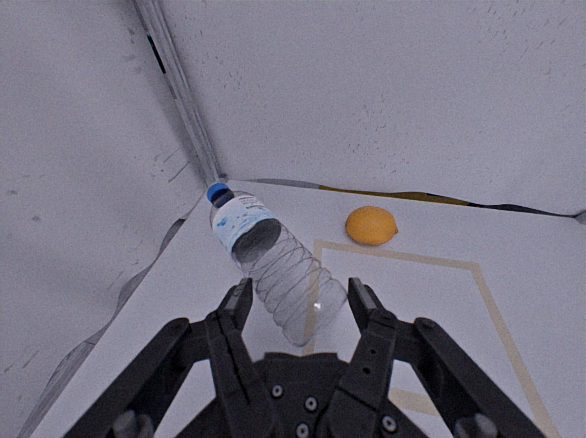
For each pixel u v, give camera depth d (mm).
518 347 273
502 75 296
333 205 460
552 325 291
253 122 416
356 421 52
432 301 315
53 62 218
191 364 99
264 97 377
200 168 502
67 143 234
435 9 252
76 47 229
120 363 266
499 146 366
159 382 77
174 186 399
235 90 371
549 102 303
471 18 255
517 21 255
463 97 326
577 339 279
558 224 416
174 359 93
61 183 228
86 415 60
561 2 236
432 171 440
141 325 296
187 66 351
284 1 274
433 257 367
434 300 316
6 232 201
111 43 258
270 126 419
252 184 514
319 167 470
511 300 315
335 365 76
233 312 110
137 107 304
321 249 381
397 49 285
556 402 236
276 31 300
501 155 375
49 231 234
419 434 55
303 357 80
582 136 336
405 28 268
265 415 53
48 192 220
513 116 328
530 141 346
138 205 338
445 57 286
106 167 282
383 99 335
